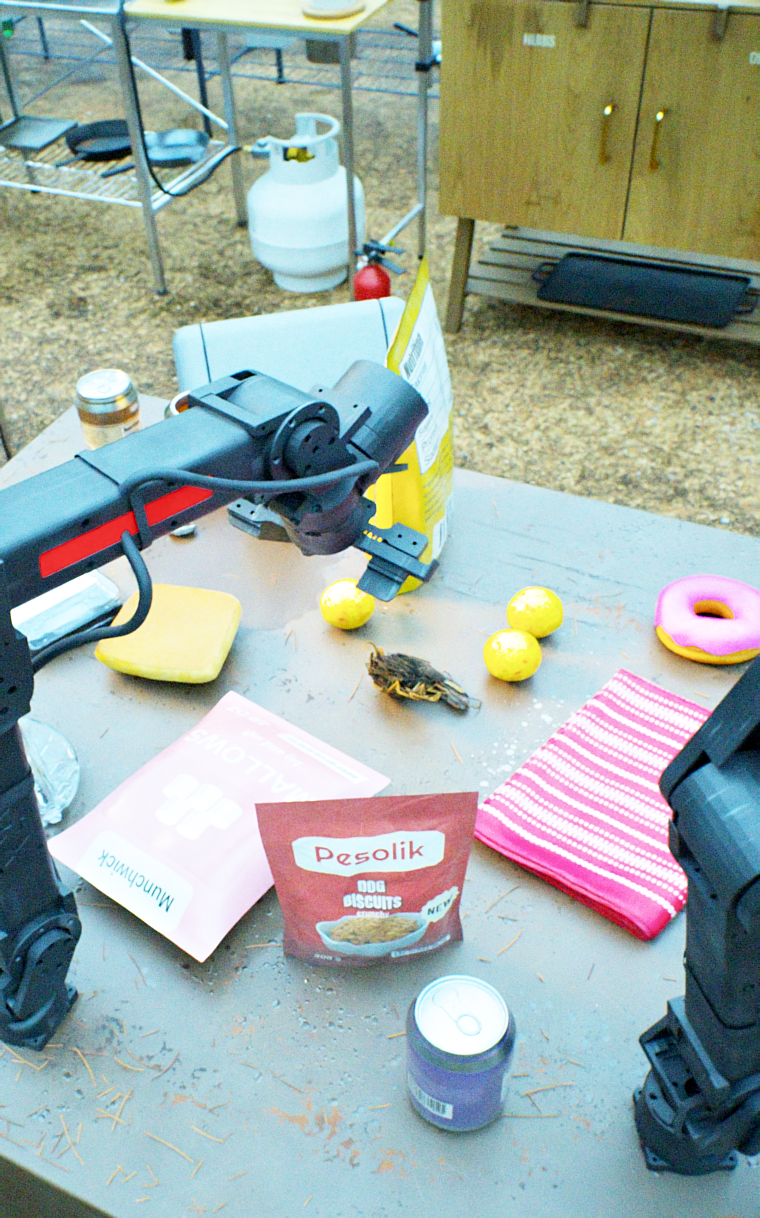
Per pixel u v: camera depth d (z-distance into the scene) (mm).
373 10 2884
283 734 1052
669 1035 800
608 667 1131
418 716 1111
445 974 927
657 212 2729
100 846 984
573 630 1169
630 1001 897
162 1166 844
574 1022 890
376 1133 846
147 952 965
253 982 937
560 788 1023
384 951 911
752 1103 723
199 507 736
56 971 863
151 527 716
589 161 2724
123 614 1193
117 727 1137
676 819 592
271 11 2940
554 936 941
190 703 1150
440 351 1159
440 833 832
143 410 1504
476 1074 765
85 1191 837
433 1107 815
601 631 1165
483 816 1000
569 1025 888
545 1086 858
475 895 973
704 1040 717
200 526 1334
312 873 860
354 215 3159
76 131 3785
